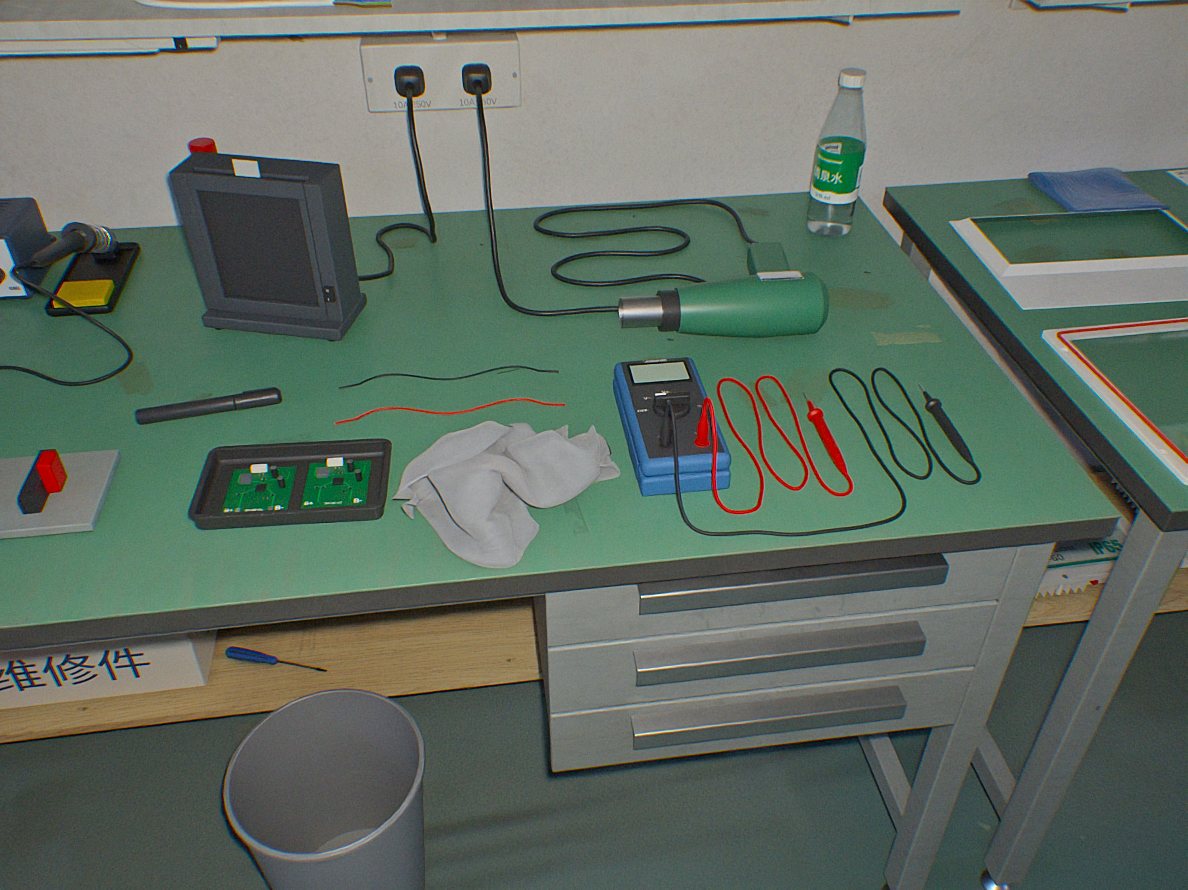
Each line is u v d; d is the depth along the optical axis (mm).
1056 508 963
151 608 854
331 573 887
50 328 1201
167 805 1577
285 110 1349
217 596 865
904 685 1121
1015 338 1210
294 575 885
